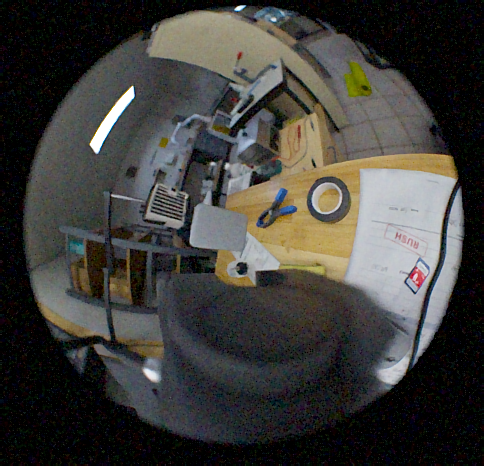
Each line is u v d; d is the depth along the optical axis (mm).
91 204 1123
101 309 379
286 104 702
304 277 58
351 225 123
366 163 105
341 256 128
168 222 386
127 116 1198
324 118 535
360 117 546
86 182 861
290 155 489
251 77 503
